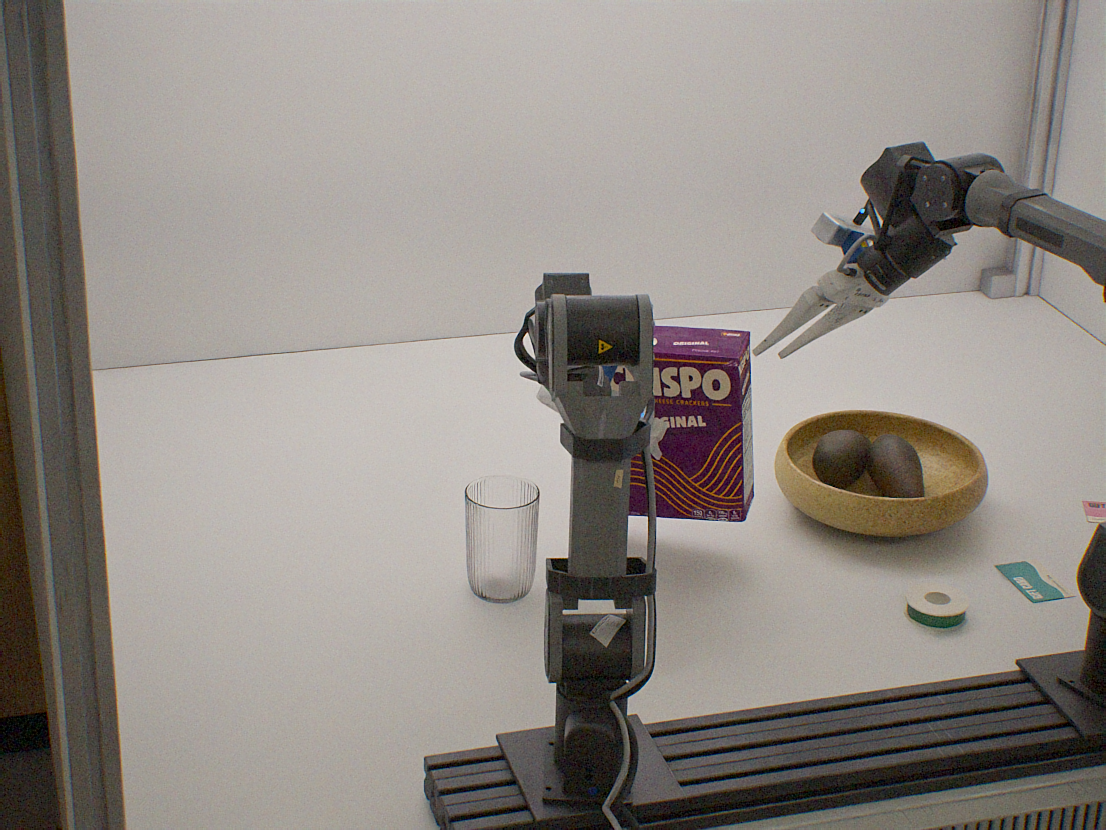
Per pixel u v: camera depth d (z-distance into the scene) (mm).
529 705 2027
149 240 2682
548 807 1796
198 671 2068
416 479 2467
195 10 2576
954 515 2309
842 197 2952
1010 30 2918
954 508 2306
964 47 2908
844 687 2072
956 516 2313
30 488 1738
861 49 2863
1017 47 2932
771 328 2927
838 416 2493
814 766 1874
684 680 2076
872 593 2246
